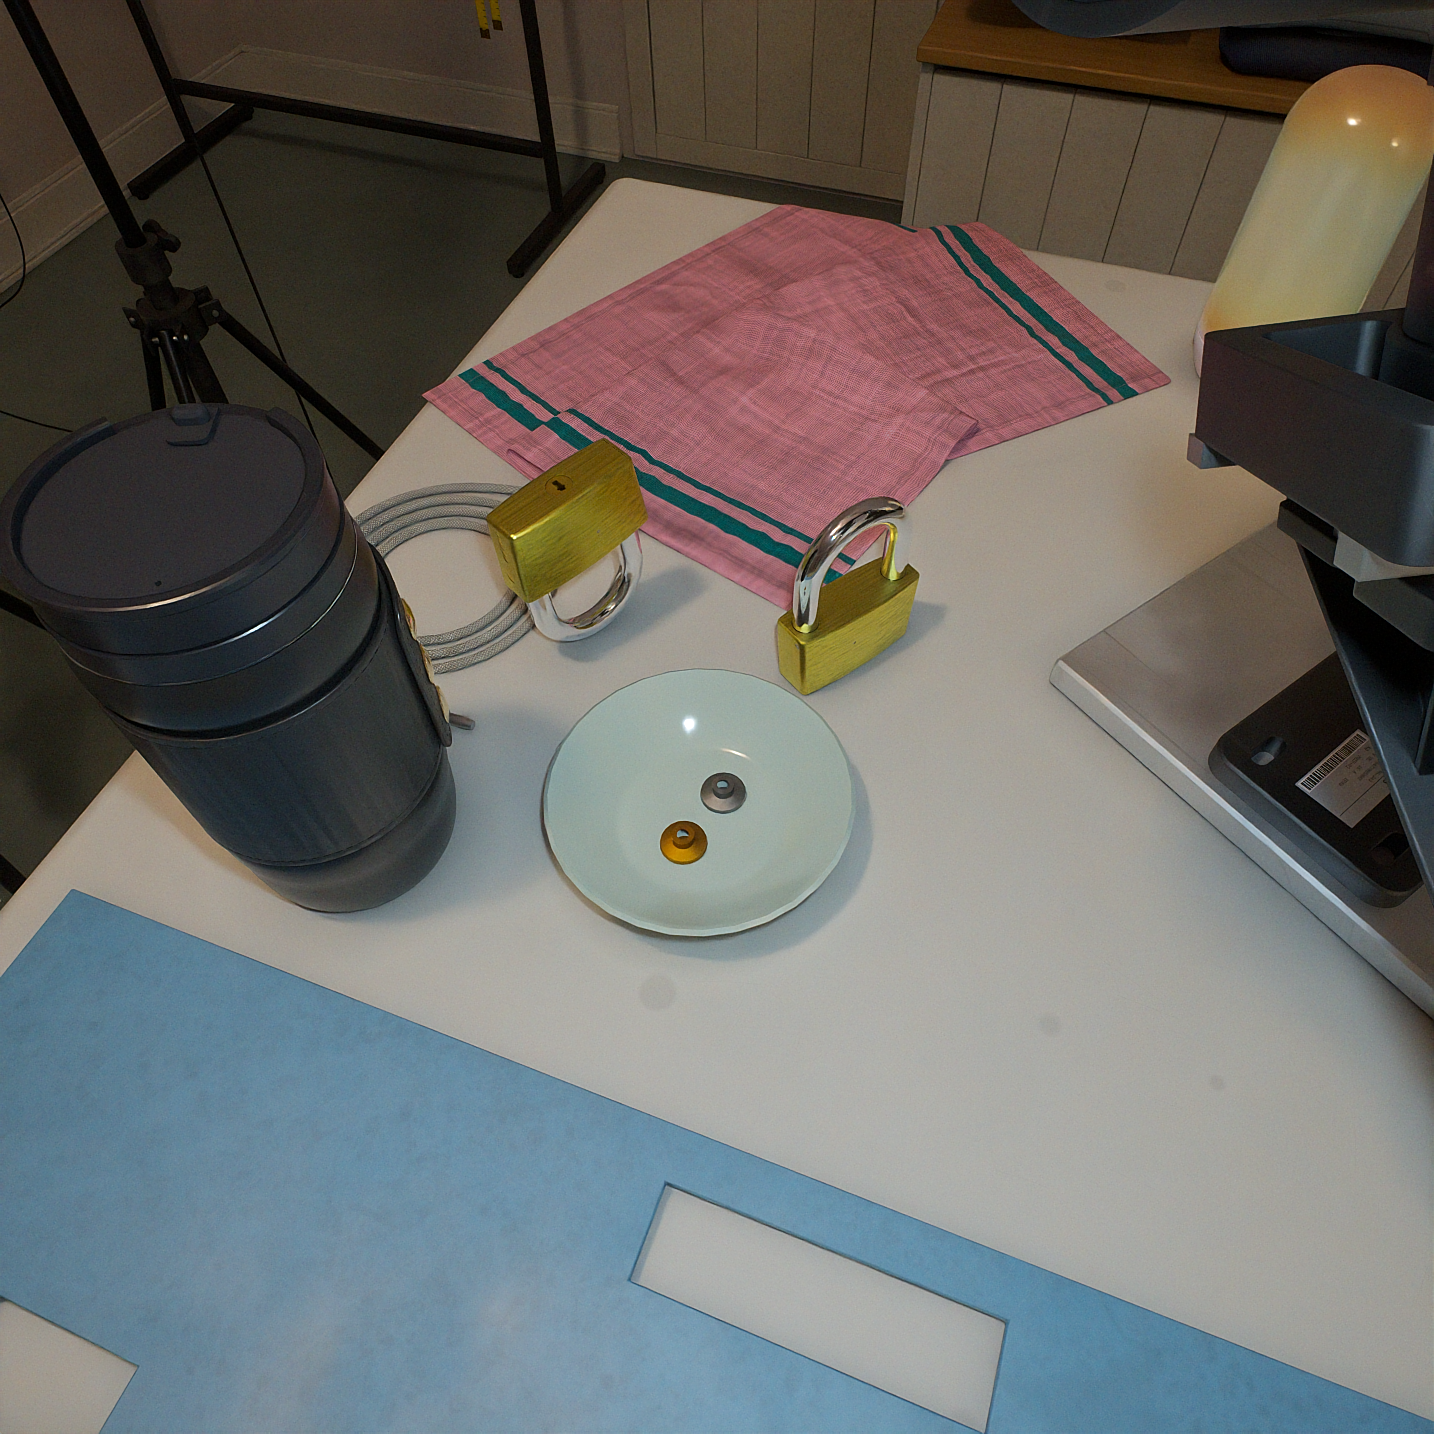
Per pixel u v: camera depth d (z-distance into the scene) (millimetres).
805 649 387
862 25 1793
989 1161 311
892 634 420
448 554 462
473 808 386
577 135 2136
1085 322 552
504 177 2112
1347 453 143
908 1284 293
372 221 2022
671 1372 276
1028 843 373
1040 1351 277
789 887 344
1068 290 572
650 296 573
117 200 886
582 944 354
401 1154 309
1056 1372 274
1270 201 444
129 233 908
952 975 345
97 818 386
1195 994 340
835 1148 314
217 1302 287
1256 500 474
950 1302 290
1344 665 195
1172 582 445
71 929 353
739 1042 333
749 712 389
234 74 2260
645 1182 303
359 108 2261
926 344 544
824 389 517
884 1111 320
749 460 493
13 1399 280
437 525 469
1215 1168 309
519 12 1999
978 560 455
